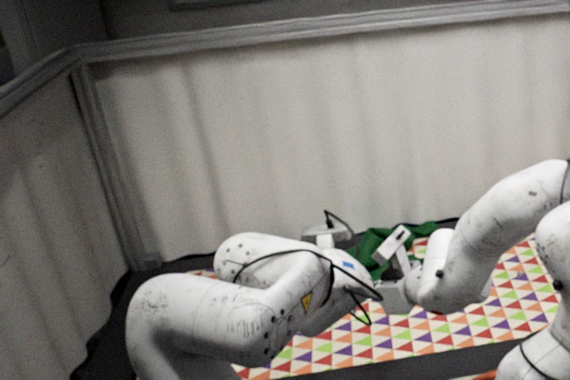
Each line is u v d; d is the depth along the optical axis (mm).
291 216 2070
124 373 1570
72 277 1639
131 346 726
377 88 1973
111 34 2386
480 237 972
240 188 2006
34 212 1481
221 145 1933
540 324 1666
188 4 2388
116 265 1944
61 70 1606
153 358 730
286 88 1919
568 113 2125
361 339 1649
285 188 2031
